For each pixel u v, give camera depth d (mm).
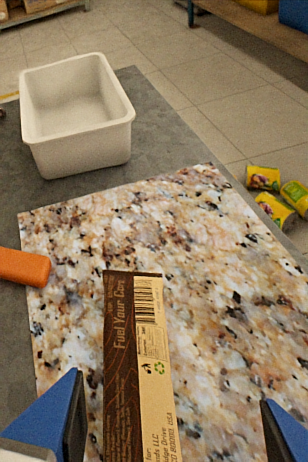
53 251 420
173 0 2886
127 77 693
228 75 1929
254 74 1875
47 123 631
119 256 393
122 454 252
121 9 3128
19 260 404
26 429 108
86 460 267
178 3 2834
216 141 1563
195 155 484
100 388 300
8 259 410
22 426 109
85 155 493
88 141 480
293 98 1651
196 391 282
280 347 291
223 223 392
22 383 320
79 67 646
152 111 586
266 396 269
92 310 354
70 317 354
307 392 265
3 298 391
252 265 348
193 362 298
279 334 298
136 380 285
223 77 1926
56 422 110
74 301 366
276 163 1385
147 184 464
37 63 2698
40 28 3289
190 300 337
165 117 565
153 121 565
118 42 2615
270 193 1287
